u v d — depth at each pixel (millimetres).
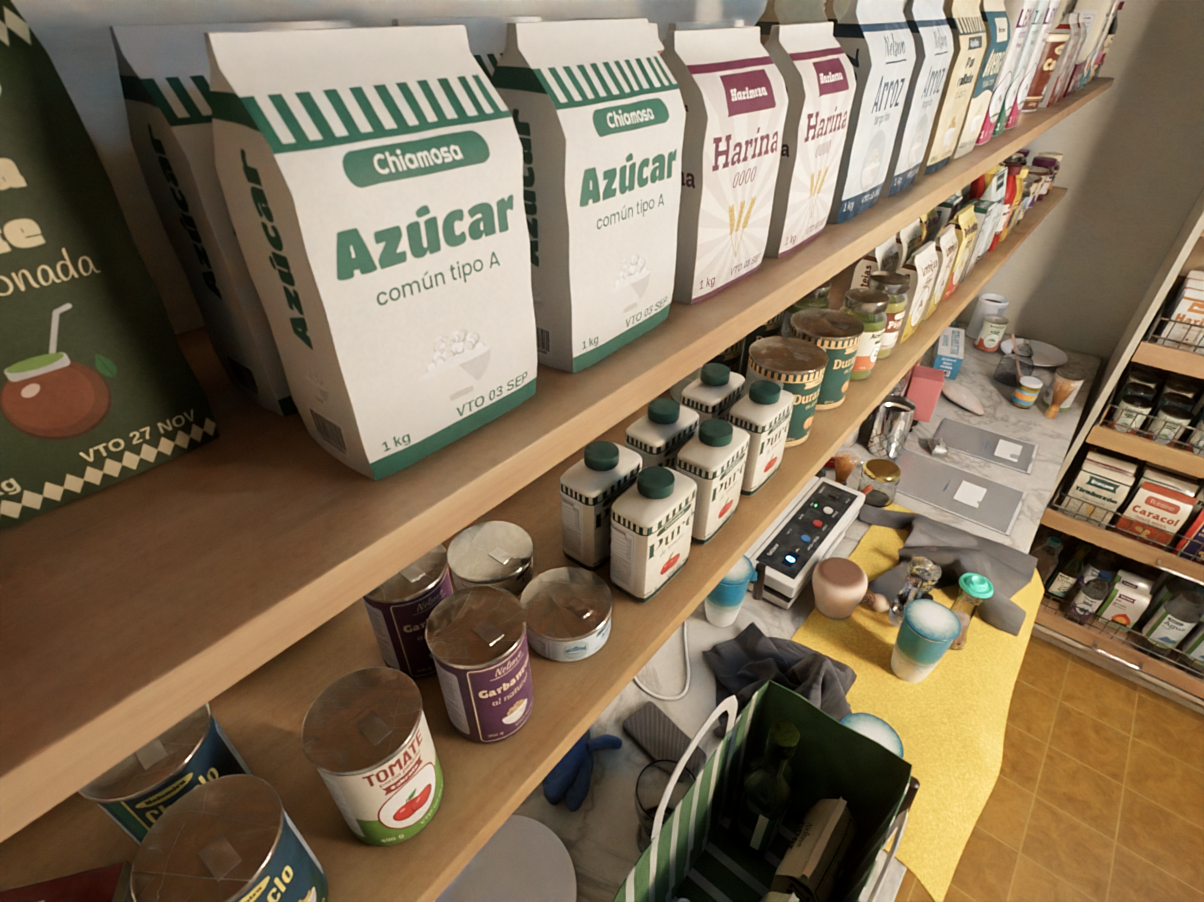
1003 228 1508
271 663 562
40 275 243
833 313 898
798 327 859
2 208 227
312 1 411
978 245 1296
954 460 1646
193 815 354
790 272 520
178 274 412
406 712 405
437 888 430
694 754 989
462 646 446
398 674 427
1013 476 1591
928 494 1533
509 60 302
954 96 766
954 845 924
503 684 461
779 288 492
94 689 206
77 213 244
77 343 261
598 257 352
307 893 383
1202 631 1953
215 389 363
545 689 541
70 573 247
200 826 349
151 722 213
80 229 247
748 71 422
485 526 652
